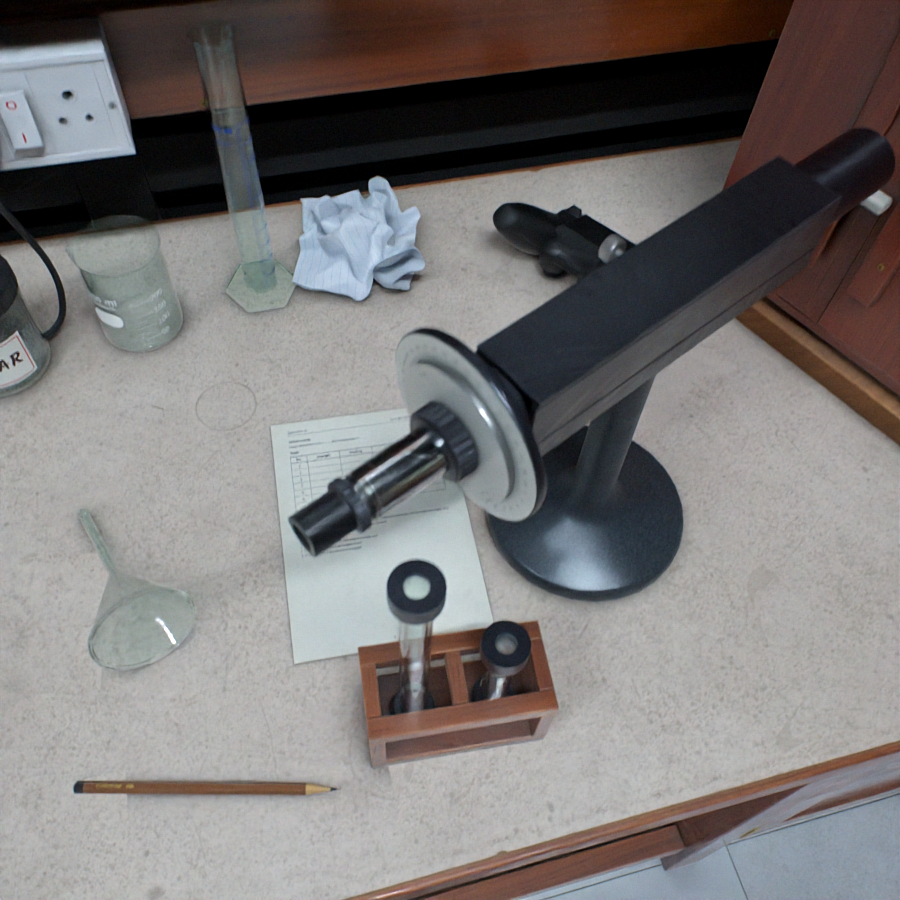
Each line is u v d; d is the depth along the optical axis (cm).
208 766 59.5
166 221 87.8
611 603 67.2
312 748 60.4
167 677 62.7
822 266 74.0
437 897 119.0
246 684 62.6
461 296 83.9
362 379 78.0
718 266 48.9
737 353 81.5
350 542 68.9
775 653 65.6
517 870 121.4
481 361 40.4
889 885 135.7
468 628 65.5
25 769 58.9
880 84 60.9
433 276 85.2
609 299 47.2
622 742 61.5
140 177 83.8
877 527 71.9
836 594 68.5
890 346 72.9
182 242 86.2
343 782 59.3
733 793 60.0
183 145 82.2
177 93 71.3
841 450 76.0
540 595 67.3
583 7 74.5
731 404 78.2
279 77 72.5
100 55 62.5
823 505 72.9
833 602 68.1
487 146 94.7
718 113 96.1
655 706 63.0
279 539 69.0
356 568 67.7
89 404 75.2
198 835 57.1
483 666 62.8
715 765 60.9
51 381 76.4
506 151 95.9
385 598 66.5
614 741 61.5
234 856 56.5
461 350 40.8
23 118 64.4
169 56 68.6
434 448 42.9
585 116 91.6
